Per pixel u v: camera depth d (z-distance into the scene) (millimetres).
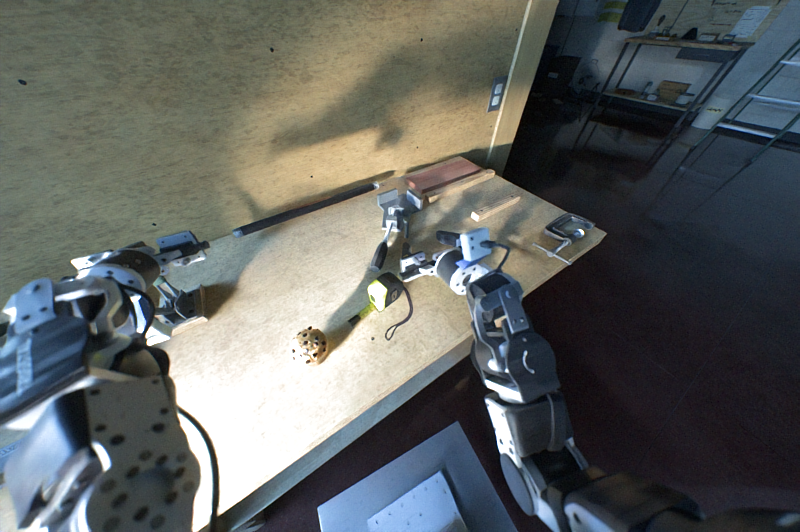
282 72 551
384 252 598
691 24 3428
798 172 2636
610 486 204
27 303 209
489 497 631
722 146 3110
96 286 234
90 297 244
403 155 876
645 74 3989
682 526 154
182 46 451
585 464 274
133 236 587
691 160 2867
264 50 514
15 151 422
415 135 852
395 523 596
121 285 271
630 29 3848
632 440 1084
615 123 3726
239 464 354
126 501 145
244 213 697
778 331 1416
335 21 547
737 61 3220
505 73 901
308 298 550
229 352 468
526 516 931
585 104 4395
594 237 671
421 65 713
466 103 887
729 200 2308
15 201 455
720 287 1634
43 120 418
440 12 654
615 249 1894
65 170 465
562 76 4546
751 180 2543
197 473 177
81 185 489
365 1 555
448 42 715
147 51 433
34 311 204
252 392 419
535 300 1590
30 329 195
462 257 373
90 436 158
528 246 651
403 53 666
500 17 756
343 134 713
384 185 878
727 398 1189
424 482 646
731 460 1032
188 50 458
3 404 163
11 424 164
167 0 412
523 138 3398
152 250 335
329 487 997
